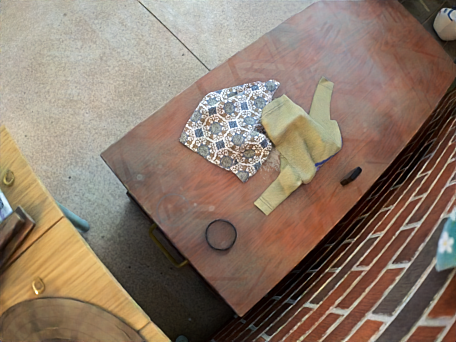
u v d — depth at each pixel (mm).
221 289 744
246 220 788
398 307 436
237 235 778
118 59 1401
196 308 1198
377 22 990
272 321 826
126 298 494
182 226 769
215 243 768
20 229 479
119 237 1228
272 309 917
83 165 1276
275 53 907
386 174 1203
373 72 933
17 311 459
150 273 1210
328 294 709
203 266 753
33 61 1358
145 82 1387
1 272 477
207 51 1455
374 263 649
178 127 824
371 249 728
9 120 1282
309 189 823
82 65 1377
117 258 1209
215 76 868
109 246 1216
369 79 925
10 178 515
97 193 1257
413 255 532
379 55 953
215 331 1168
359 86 914
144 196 775
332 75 911
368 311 501
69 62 1374
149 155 800
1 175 514
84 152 1289
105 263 1199
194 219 776
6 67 1337
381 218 849
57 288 484
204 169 806
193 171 802
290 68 900
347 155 857
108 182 1272
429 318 345
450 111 1080
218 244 768
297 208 808
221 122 818
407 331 363
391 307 451
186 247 759
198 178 800
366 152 866
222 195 796
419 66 968
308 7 965
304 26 943
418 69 964
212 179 803
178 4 1504
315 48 927
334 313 596
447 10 1238
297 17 949
